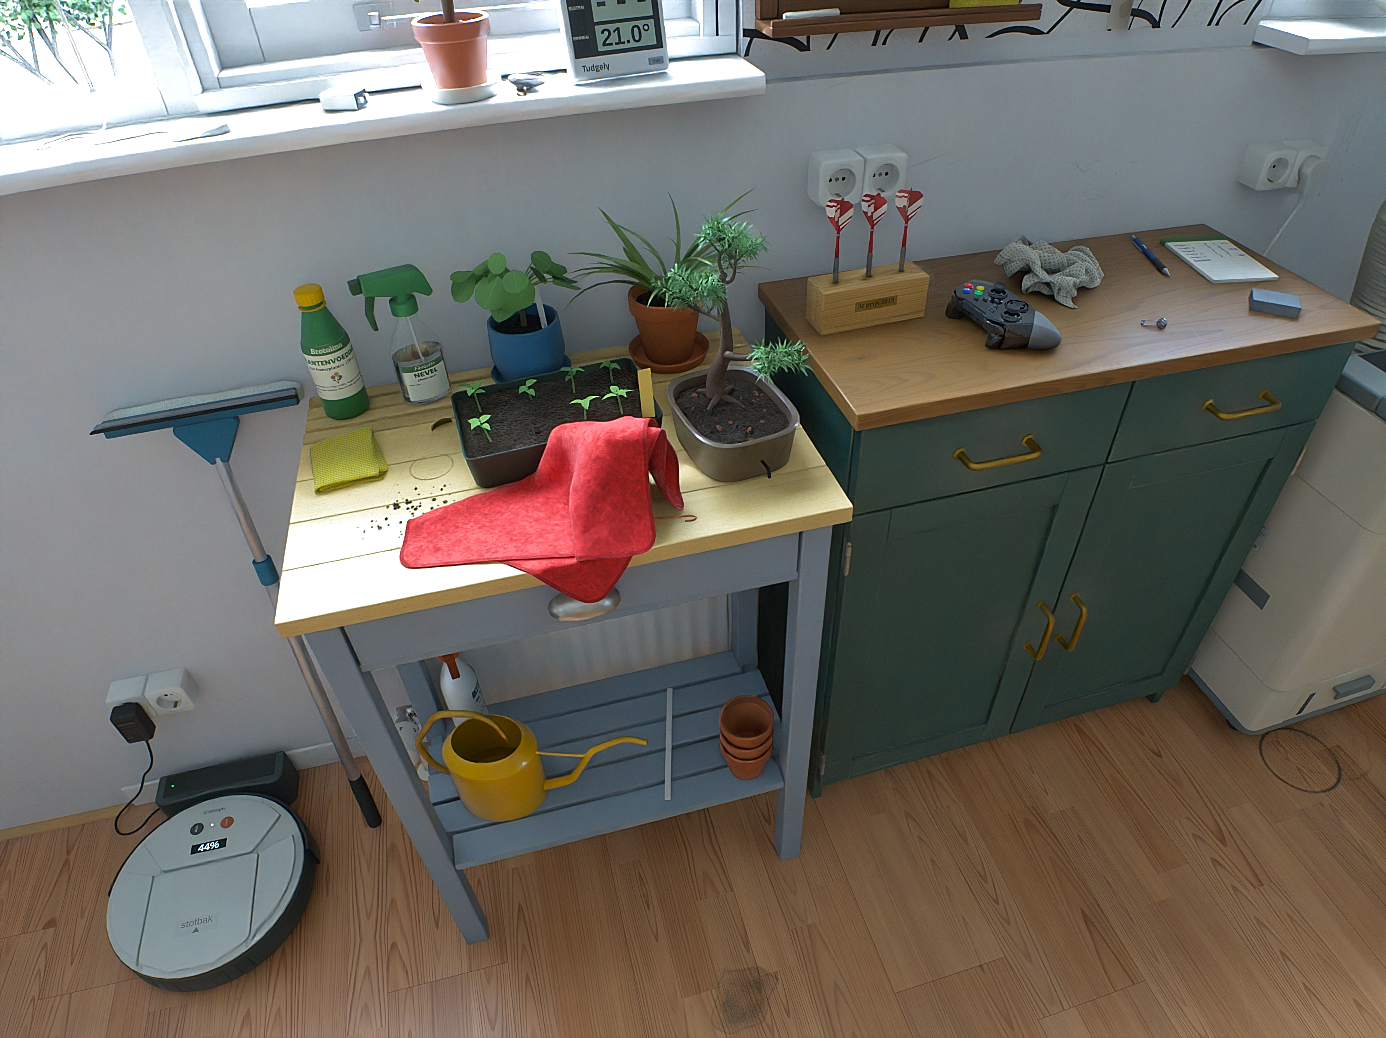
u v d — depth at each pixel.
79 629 1.278
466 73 0.894
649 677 1.443
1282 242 1.423
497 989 1.297
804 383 1.129
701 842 1.477
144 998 1.287
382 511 0.933
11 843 1.494
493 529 0.898
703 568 0.940
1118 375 1.009
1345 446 1.218
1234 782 1.522
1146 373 1.020
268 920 1.305
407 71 0.952
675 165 1.075
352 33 0.968
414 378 1.060
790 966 1.312
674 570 0.930
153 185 0.926
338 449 1.012
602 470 0.860
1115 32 1.129
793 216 1.162
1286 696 1.460
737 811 1.521
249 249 1.000
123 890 1.336
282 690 1.474
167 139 0.861
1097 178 1.247
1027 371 1.001
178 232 0.965
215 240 0.982
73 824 1.521
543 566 0.855
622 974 1.310
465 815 1.254
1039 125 1.168
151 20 0.866
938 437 1.012
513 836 1.226
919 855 1.444
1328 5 1.209
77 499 1.141
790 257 1.201
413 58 0.961
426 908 1.398
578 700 1.411
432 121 0.897
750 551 0.943
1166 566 1.339
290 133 0.868
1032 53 1.120
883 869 1.428
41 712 1.360
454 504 0.922
